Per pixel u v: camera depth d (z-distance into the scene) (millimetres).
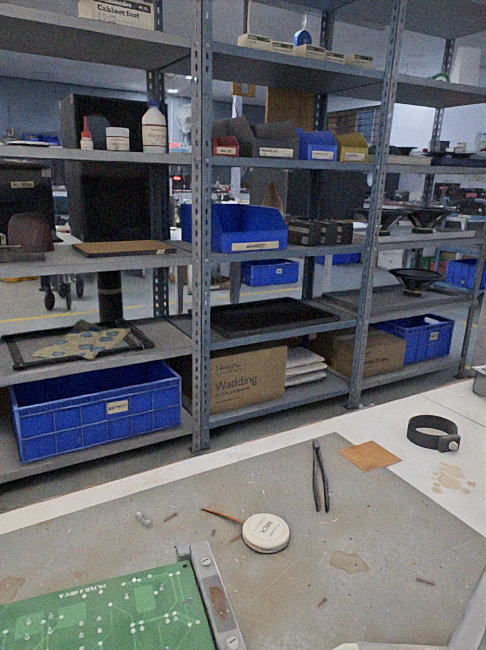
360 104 6981
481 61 5127
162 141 1642
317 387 2332
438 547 423
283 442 583
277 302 2489
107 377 2129
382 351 2464
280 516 454
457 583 387
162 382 1835
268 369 2128
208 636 276
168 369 1953
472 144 5560
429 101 2468
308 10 2698
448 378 2785
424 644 336
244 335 1960
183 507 462
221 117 8443
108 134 1575
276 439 589
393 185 5946
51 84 7030
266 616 352
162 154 1575
